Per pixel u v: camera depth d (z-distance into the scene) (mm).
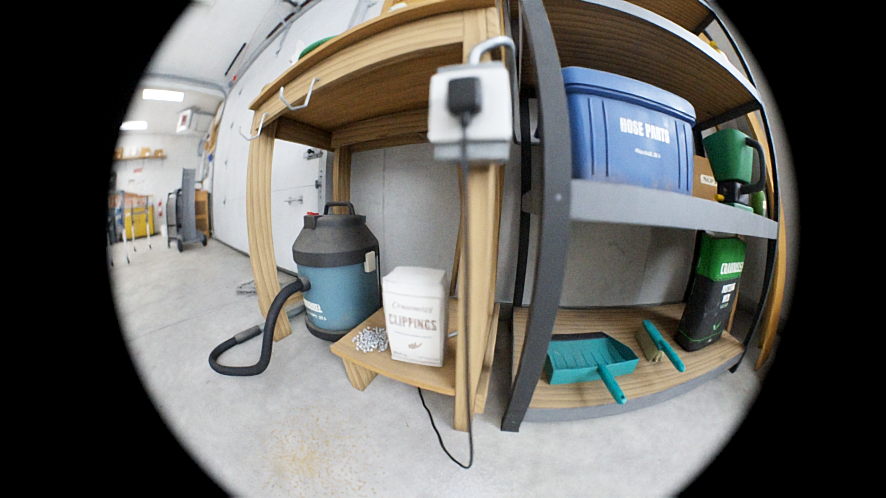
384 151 883
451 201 826
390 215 909
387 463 211
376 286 676
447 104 167
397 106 614
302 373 406
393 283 352
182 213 1063
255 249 462
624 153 284
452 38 229
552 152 237
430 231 865
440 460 235
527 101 649
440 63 386
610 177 302
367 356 370
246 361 345
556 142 234
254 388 269
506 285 805
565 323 598
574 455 197
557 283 254
